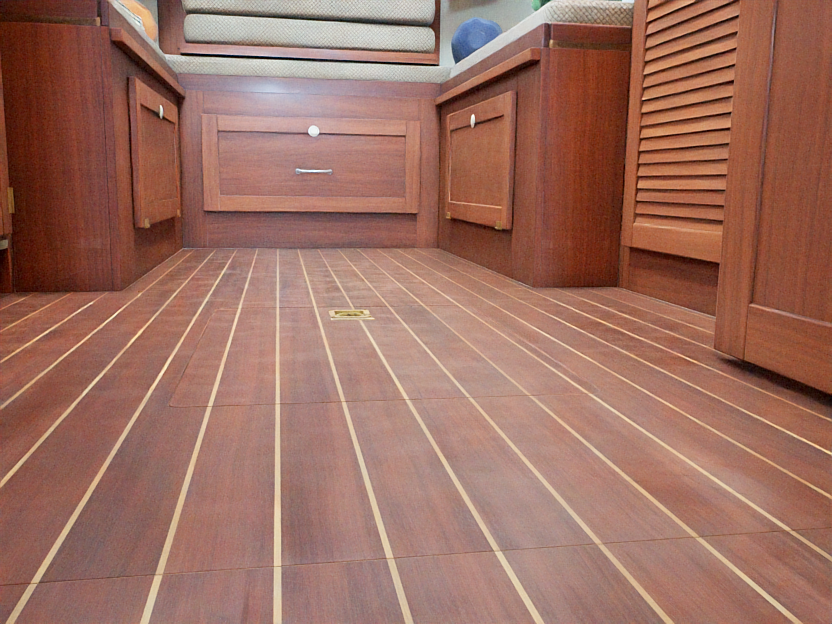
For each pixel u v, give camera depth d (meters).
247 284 1.634
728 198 0.944
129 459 0.602
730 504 0.534
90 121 1.444
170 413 0.722
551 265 1.647
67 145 1.444
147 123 1.754
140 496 0.532
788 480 0.580
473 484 0.563
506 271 1.835
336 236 2.552
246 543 0.465
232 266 1.974
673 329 1.190
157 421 0.698
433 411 0.742
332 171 2.499
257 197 2.472
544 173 1.613
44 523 0.488
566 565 0.444
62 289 1.484
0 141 1.354
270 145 2.458
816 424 0.719
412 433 0.675
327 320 1.223
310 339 1.073
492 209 1.886
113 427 0.679
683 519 0.509
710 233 1.287
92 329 1.120
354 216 2.552
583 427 0.699
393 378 0.865
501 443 0.653
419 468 0.593
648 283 1.541
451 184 2.349
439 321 1.229
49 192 1.452
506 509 0.520
